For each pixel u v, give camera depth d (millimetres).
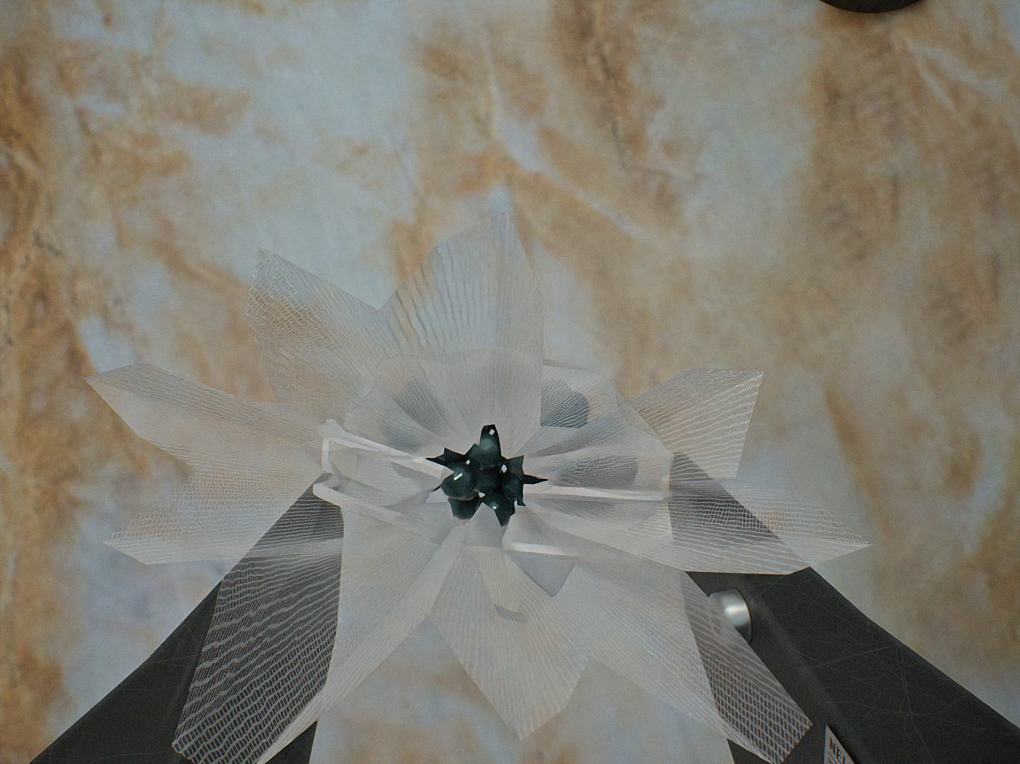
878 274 348
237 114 373
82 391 352
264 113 373
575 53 373
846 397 339
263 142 370
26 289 361
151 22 384
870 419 336
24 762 324
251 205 365
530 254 355
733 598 91
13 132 376
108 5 387
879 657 79
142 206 367
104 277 361
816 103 364
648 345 346
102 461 345
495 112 369
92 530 340
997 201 352
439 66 374
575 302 351
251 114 373
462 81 372
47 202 369
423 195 362
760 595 88
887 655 79
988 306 343
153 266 361
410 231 360
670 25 374
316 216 363
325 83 375
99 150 373
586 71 371
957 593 322
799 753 81
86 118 376
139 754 74
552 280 353
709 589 102
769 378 341
